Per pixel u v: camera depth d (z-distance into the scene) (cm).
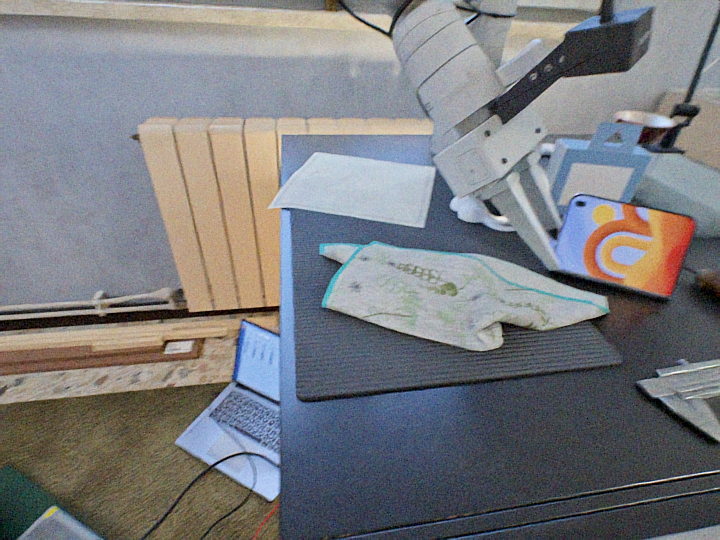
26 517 86.8
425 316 35.5
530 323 34.9
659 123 75.8
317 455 25.8
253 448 102.4
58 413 108.9
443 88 37.3
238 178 103.5
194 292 122.8
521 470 25.7
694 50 116.1
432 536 22.4
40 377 119.2
